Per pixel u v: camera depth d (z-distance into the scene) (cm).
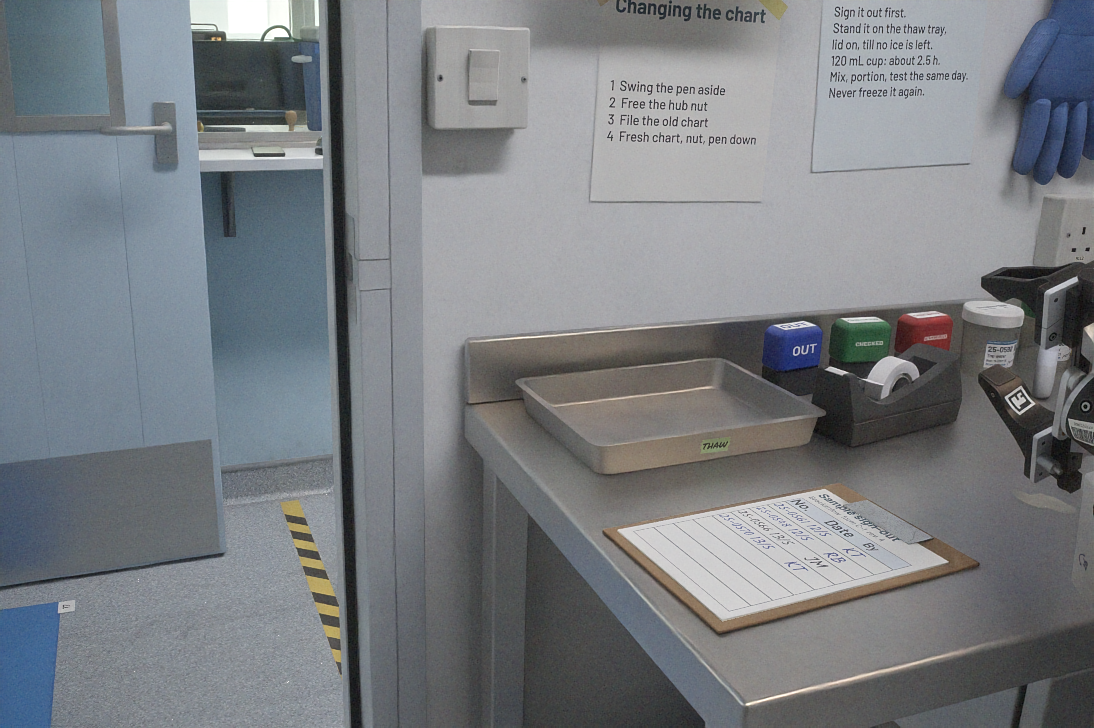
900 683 59.3
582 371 102.2
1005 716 69.7
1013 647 62.2
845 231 111.1
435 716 109.8
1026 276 67.4
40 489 232.8
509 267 98.1
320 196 269.7
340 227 95.9
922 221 114.5
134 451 238.9
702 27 98.1
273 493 288.1
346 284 98.0
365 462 97.4
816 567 69.2
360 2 85.3
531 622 110.8
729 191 104.3
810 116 105.4
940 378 95.3
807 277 111.0
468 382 98.2
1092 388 62.2
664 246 103.5
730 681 57.3
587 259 100.9
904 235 114.1
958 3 107.9
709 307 107.5
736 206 105.2
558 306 101.2
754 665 58.9
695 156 101.8
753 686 56.9
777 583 67.0
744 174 104.4
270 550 259.2
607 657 116.0
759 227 107.0
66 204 218.4
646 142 99.4
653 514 77.3
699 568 68.7
